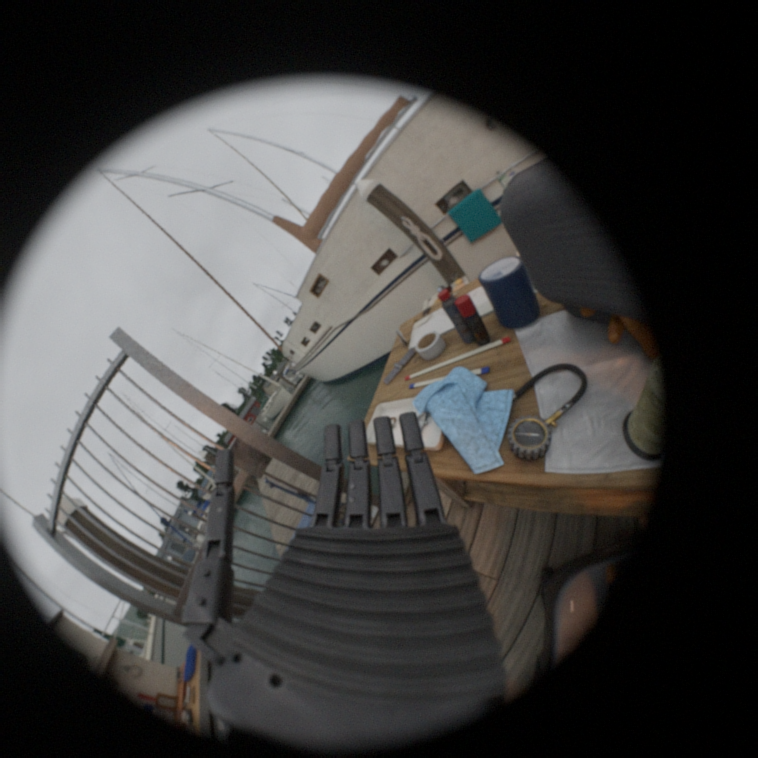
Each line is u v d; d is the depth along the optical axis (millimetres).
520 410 180
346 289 2452
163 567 422
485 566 380
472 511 601
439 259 1038
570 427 90
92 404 365
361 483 94
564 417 102
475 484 536
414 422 104
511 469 160
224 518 77
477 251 956
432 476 79
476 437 225
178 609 368
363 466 103
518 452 154
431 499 69
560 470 89
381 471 95
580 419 77
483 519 528
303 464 799
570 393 98
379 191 695
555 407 120
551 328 137
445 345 447
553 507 210
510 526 396
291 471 3225
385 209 841
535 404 156
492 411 217
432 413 320
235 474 5090
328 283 2479
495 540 418
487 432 216
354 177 1480
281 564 50
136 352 479
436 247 942
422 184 620
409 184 680
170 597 382
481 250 915
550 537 212
